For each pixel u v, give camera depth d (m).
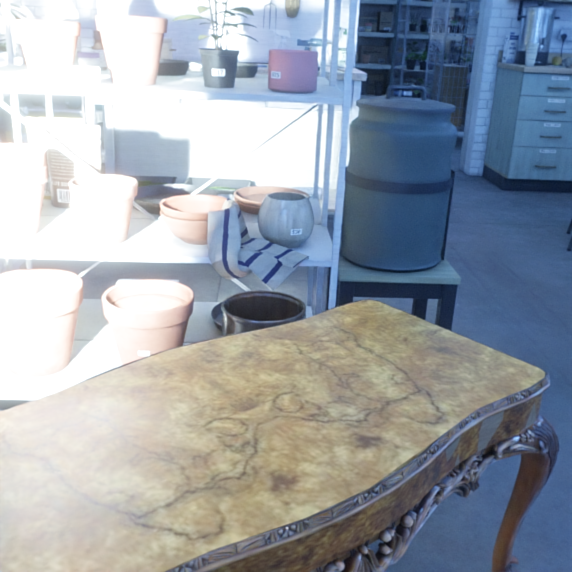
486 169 5.617
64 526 0.836
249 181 3.900
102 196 1.710
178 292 2.030
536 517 1.692
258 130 3.926
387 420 1.094
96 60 1.970
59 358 1.943
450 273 1.969
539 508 1.725
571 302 3.078
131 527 0.840
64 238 1.829
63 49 1.636
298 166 4.005
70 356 2.013
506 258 3.644
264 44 3.767
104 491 0.901
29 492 0.893
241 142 3.947
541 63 5.116
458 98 7.095
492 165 5.477
